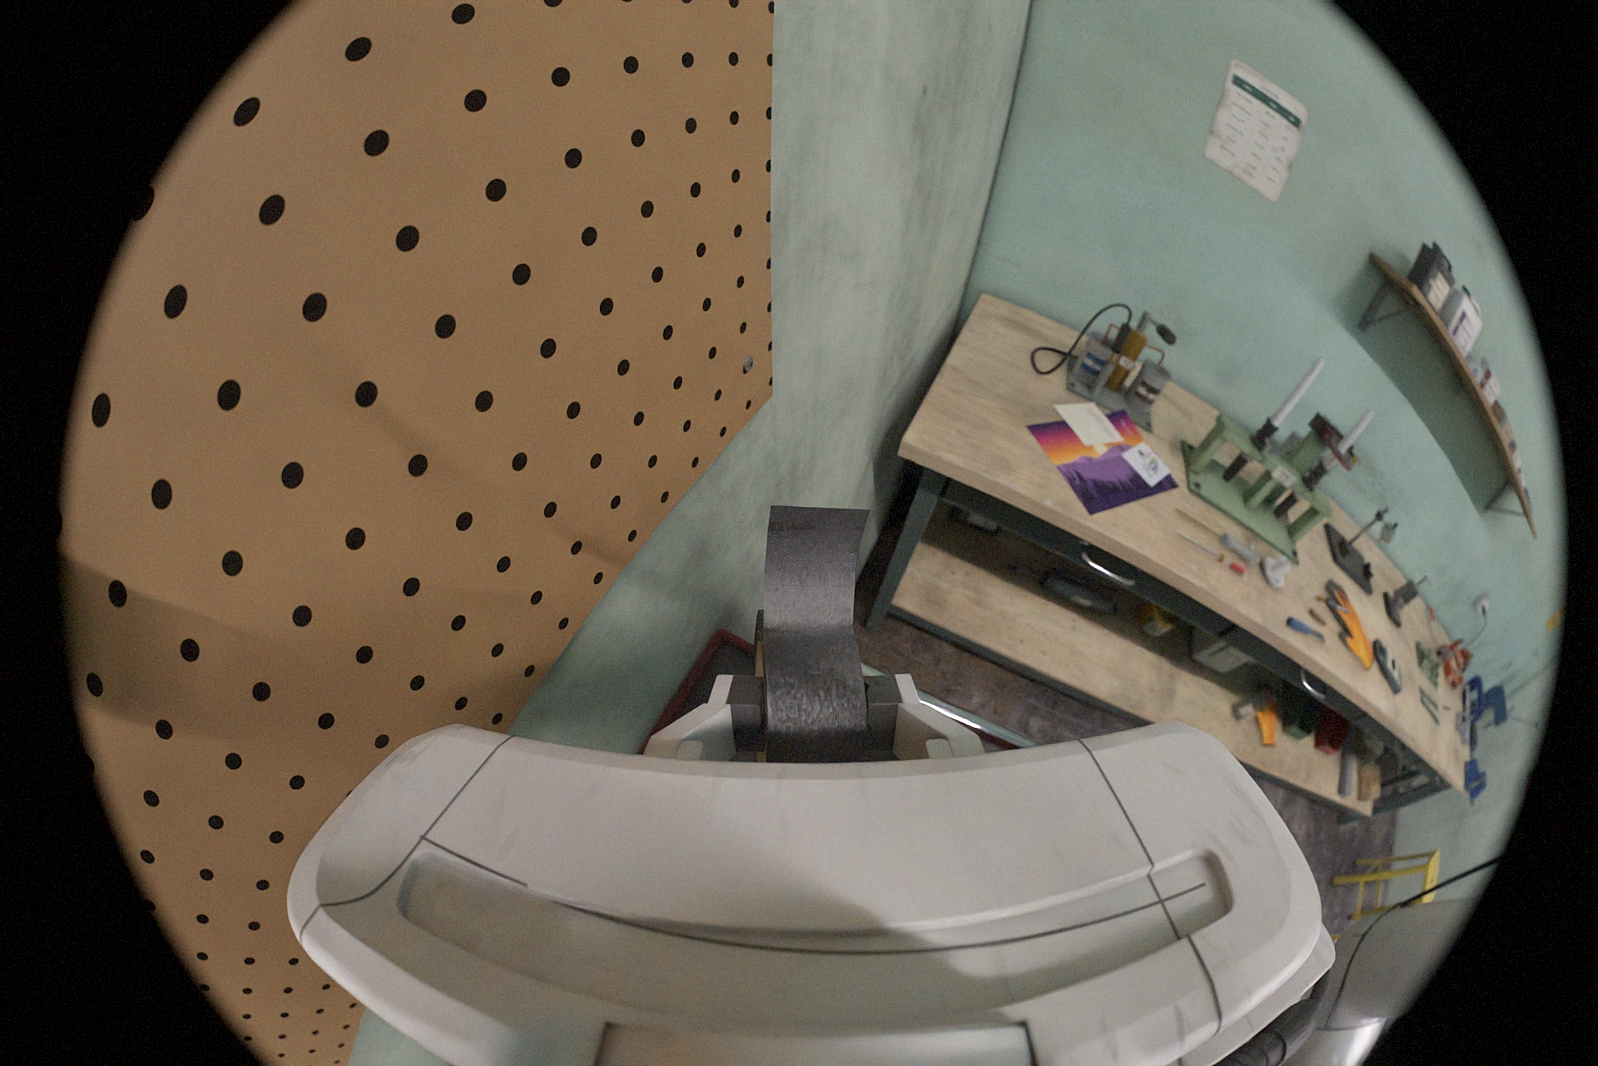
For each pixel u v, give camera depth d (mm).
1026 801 70
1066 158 659
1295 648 524
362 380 62
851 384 499
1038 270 921
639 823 66
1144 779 68
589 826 64
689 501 281
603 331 127
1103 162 619
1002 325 949
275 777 50
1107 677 1140
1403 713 396
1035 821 65
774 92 148
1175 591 691
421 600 100
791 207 221
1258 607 564
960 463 686
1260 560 622
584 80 64
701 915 51
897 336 601
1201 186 519
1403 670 459
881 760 379
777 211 211
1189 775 66
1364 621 547
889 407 773
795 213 228
